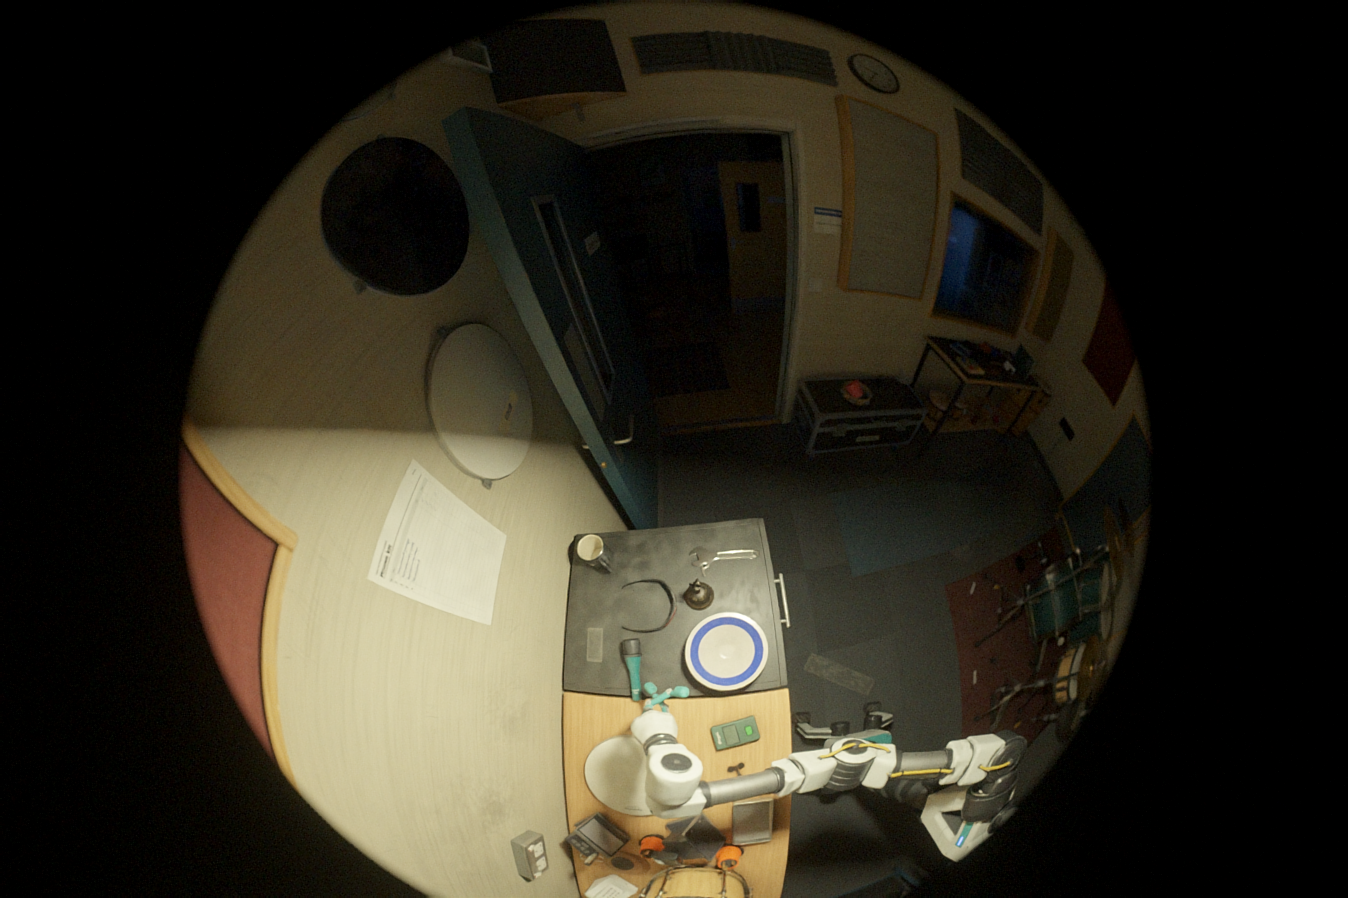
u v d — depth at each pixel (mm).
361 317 232
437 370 401
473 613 449
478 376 520
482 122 165
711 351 2960
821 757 316
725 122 588
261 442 96
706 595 712
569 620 773
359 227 147
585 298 799
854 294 1301
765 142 1916
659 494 1845
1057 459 1105
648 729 376
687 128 647
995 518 1342
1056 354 834
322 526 189
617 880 217
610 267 1126
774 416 2287
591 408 793
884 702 997
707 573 798
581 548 820
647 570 832
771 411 2328
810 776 282
